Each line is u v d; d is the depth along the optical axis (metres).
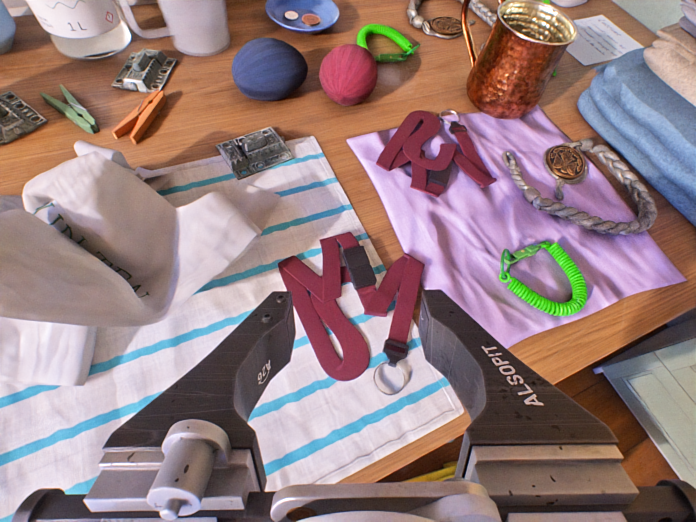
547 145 0.439
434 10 0.563
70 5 0.366
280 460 0.247
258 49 0.377
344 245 0.328
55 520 0.092
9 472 0.227
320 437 0.256
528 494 0.092
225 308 0.293
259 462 0.108
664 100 0.415
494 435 0.103
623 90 0.424
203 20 0.479
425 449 0.262
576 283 0.334
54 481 0.226
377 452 0.256
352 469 0.249
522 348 0.309
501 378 0.121
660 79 0.431
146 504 0.092
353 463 0.251
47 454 0.233
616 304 0.342
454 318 0.149
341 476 0.246
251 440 0.102
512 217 0.378
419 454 0.260
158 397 0.115
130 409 0.251
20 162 0.339
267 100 0.409
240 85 0.390
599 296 0.341
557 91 0.498
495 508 0.077
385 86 0.458
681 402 1.006
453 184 0.390
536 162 0.419
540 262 0.352
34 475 0.227
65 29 0.382
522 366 0.125
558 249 0.347
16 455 0.231
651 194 0.421
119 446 0.100
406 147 0.395
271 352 0.149
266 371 0.148
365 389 0.276
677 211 0.412
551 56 0.380
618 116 0.440
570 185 0.409
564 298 0.335
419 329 0.175
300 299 0.303
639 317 0.338
